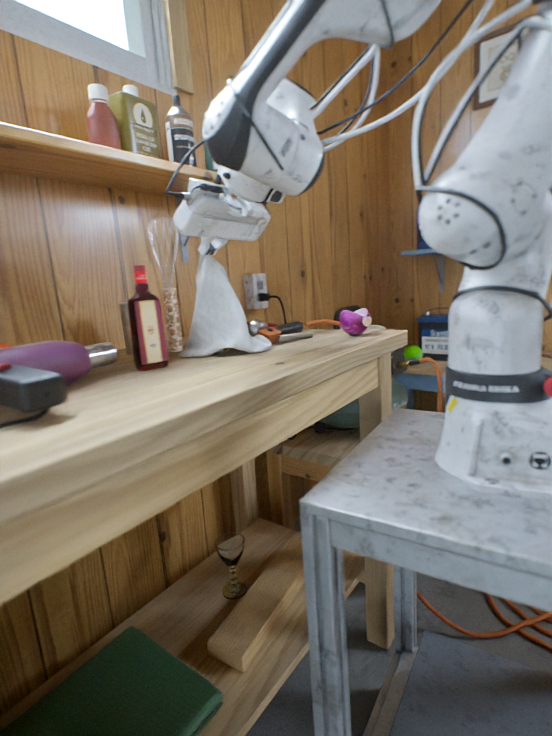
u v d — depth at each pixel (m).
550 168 0.437
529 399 0.509
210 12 1.204
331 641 0.549
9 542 0.358
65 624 0.969
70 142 0.715
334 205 1.830
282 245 1.547
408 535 0.458
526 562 0.398
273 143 0.568
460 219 0.442
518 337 0.505
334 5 0.471
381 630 1.103
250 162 0.579
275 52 0.498
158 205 1.103
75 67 0.910
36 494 0.336
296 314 1.647
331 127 0.626
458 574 0.438
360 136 1.985
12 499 0.322
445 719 0.686
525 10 1.796
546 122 0.428
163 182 0.974
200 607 1.008
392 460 0.624
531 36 0.435
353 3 0.469
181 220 0.706
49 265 0.892
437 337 1.942
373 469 0.600
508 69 1.861
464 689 0.732
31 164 0.777
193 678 0.793
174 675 0.806
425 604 1.155
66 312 0.927
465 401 0.548
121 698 0.772
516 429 0.511
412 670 0.774
